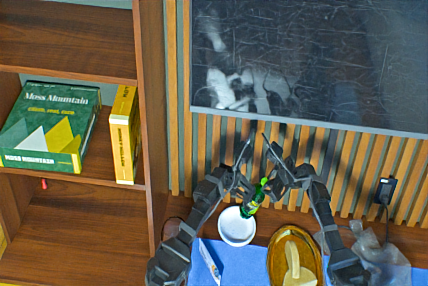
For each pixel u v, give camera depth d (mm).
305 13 1332
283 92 1489
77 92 1660
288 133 1676
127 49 1354
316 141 1682
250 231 1803
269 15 1348
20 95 1638
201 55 1448
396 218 1849
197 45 1430
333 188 1800
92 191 1923
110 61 1312
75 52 1335
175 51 1541
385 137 1637
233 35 1397
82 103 1621
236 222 1834
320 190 1375
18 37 1374
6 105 1627
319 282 1664
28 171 1510
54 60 1305
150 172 1460
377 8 1299
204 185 1350
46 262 1695
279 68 1442
